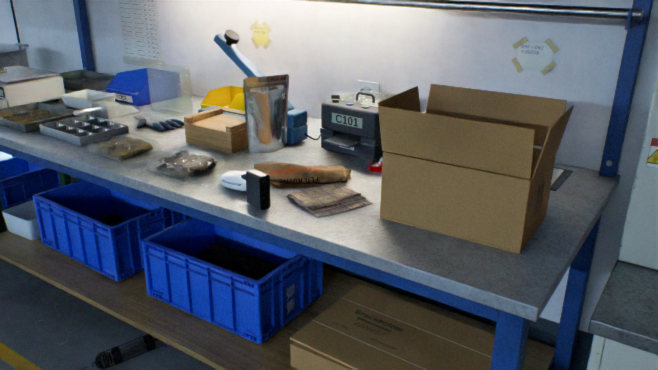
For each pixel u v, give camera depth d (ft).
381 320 5.979
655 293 3.742
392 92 6.403
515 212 3.793
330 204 4.532
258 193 4.442
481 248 3.939
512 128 3.530
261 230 4.374
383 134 4.087
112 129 6.177
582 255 5.473
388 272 3.807
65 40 9.532
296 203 4.624
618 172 5.336
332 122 5.699
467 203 3.957
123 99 7.653
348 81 6.683
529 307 3.307
